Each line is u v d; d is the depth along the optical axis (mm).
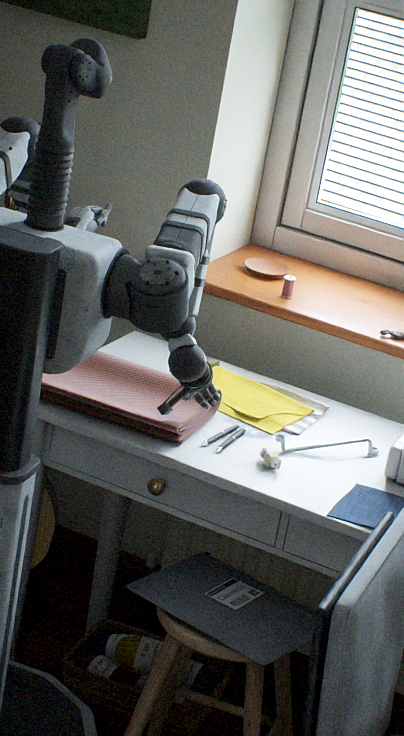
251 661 3338
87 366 3552
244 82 3893
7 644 3105
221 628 3329
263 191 4160
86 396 3415
